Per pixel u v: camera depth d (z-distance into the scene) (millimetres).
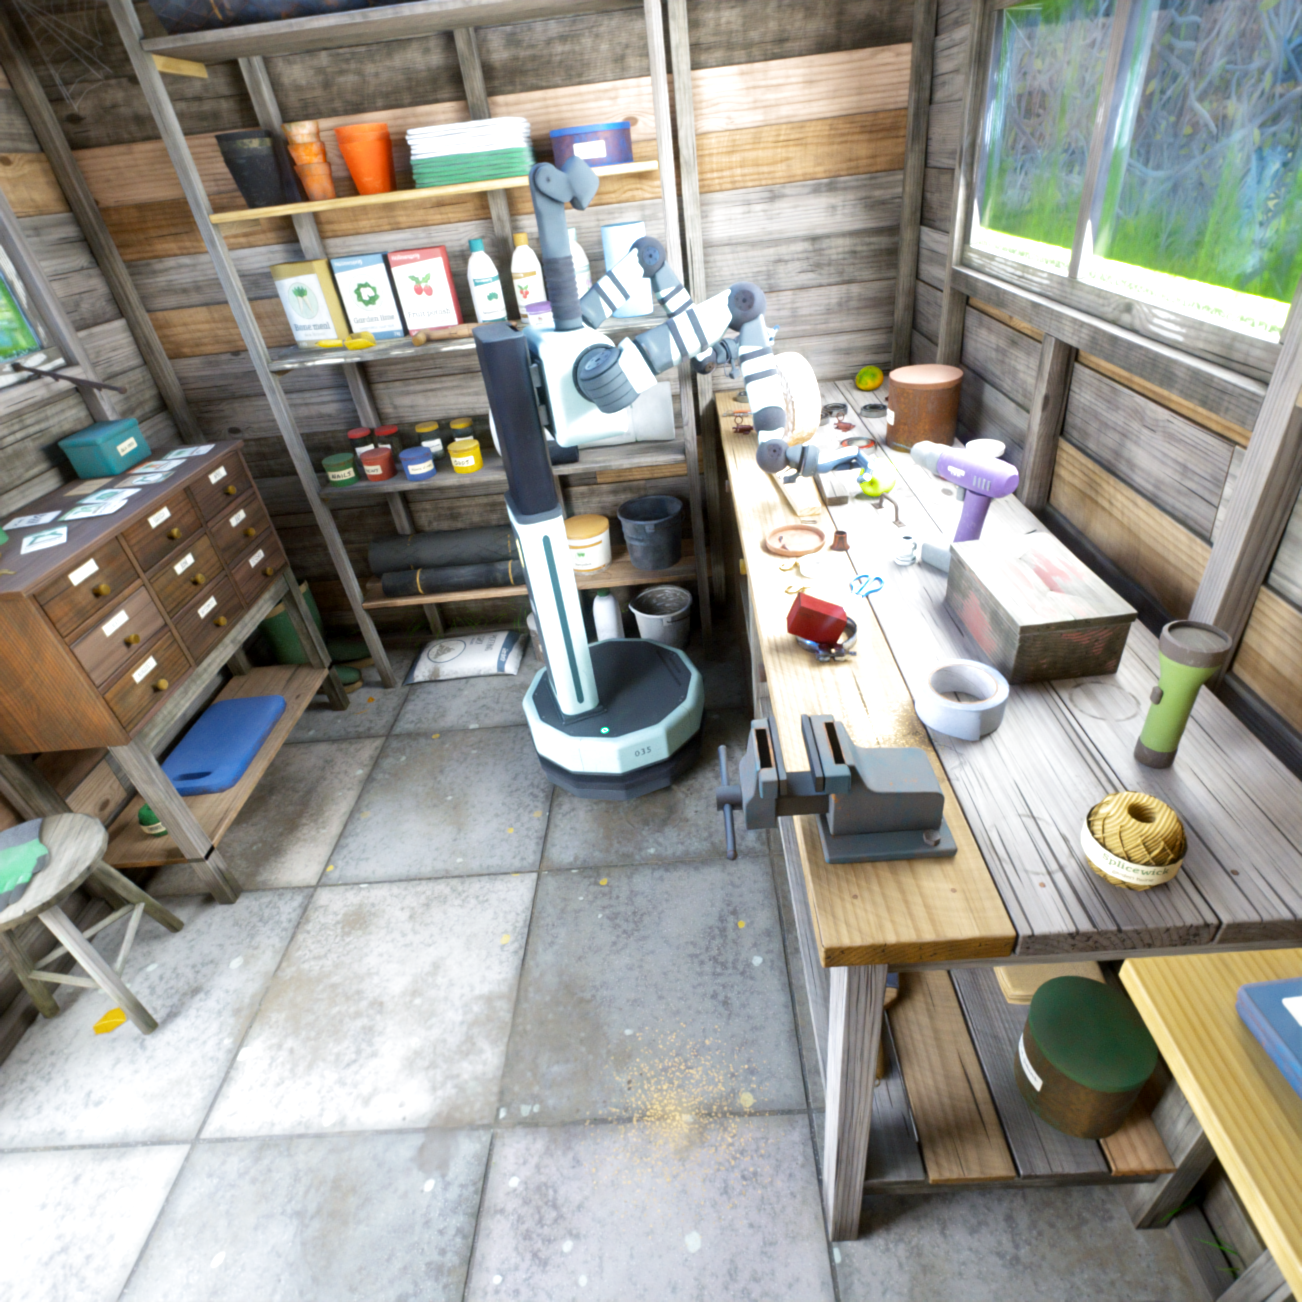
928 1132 1115
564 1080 1461
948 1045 1216
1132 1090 1007
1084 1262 1152
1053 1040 1050
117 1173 1403
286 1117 1456
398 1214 1300
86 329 2061
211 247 1863
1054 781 858
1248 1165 438
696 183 2016
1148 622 1162
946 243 1886
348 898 1890
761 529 1488
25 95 1904
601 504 2599
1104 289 1164
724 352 1913
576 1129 1385
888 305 2236
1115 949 716
